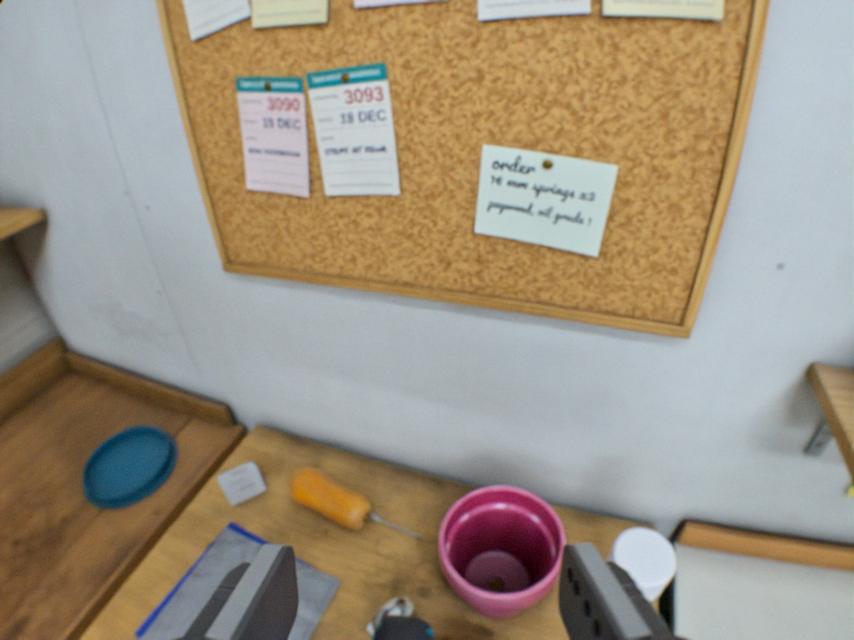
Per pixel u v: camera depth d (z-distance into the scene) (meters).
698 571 0.535
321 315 0.590
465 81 0.357
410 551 0.580
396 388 0.618
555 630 0.479
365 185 0.443
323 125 0.422
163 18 0.402
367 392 0.645
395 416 0.653
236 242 0.553
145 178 0.564
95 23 0.448
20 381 0.861
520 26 0.318
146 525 0.631
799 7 0.247
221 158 0.487
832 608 0.456
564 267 0.422
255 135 0.453
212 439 0.788
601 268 0.409
